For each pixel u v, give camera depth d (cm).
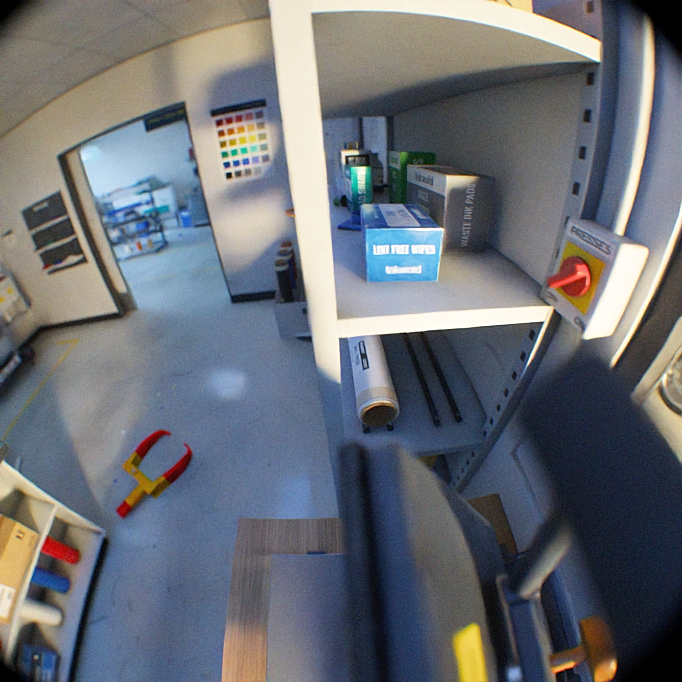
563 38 14.6
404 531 12.2
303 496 138.6
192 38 145.0
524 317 38.0
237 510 133.1
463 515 21.4
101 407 195.7
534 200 40.2
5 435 166.6
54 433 172.6
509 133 41.5
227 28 143.8
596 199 25.8
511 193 46.5
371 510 14.8
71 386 218.4
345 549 12.8
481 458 65.5
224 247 269.1
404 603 9.6
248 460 157.8
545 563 11.3
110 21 84.9
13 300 224.1
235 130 200.7
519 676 10.6
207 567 108.1
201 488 143.3
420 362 84.0
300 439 167.7
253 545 54.9
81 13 63.9
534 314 37.7
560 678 13.1
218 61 161.5
